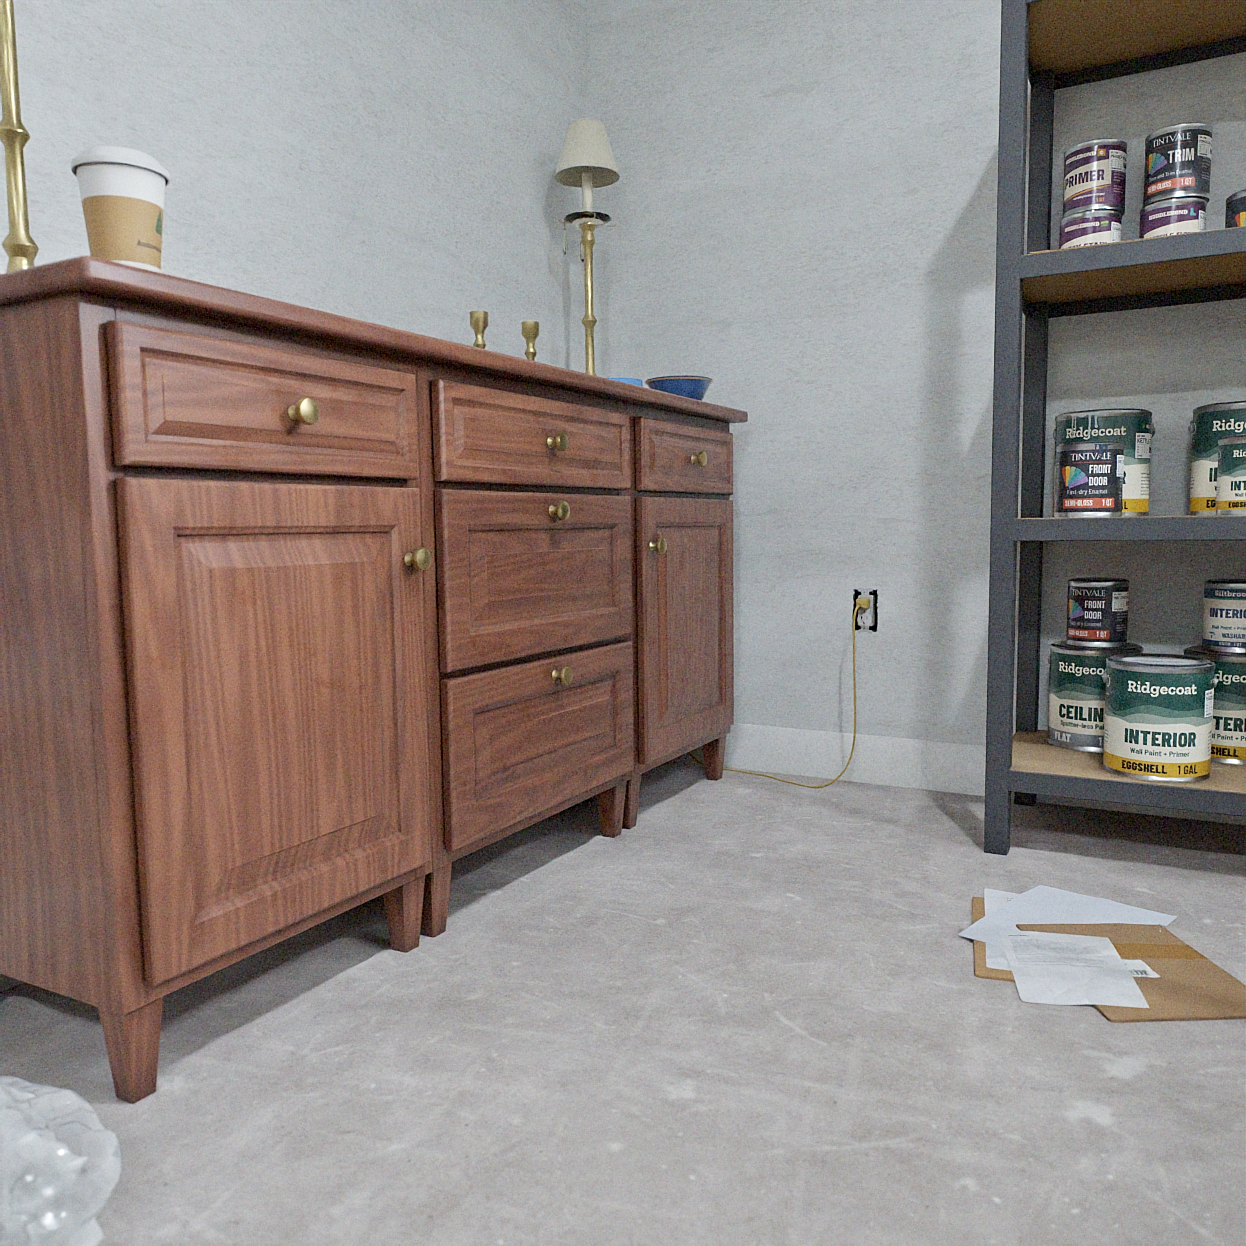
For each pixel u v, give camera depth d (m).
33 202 1.367
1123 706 1.759
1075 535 1.740
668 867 1.802
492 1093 1.091
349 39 1.858
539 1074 1.127
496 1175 0.953
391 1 1.950
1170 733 1.715
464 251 2.169
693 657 2.178
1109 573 2.100
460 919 1.576
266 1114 1.058
